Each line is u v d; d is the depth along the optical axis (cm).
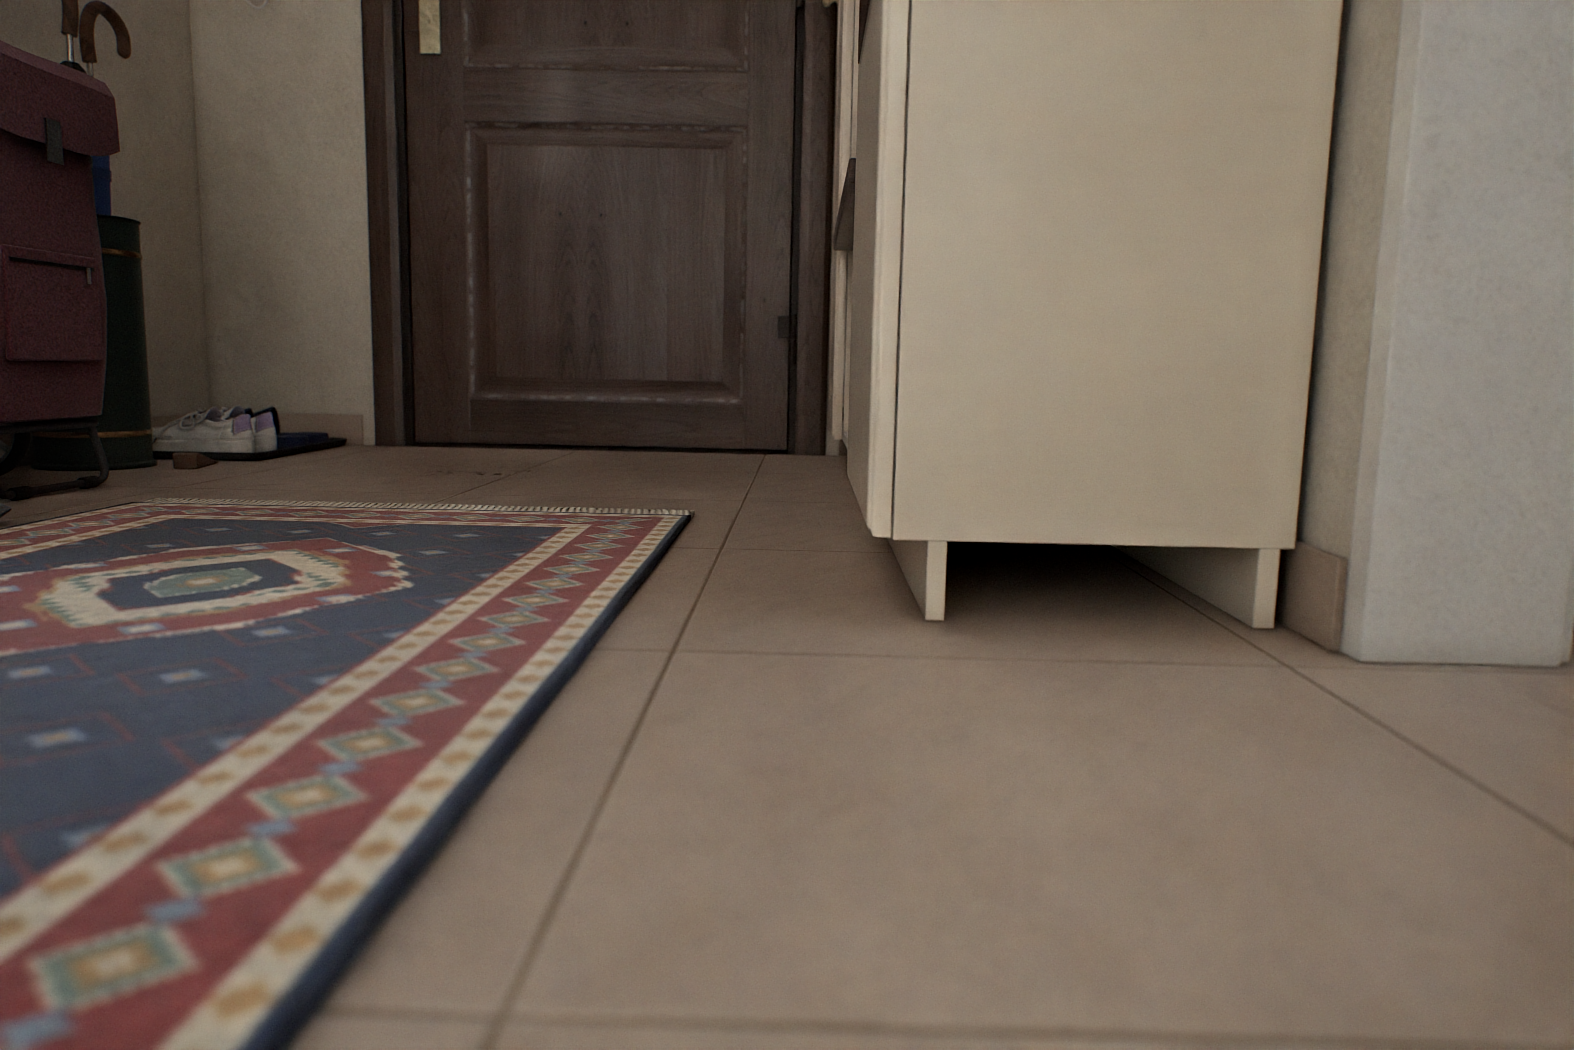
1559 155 76.1
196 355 260.0
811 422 262.5
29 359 154.1
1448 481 79.4
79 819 47.6
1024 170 86.6
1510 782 57.7
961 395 89.2
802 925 41.4
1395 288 77.7
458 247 260.6
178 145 250.6
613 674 74.3
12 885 41.6
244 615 85.7
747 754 59.5
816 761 58.7
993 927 41.5
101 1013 33.6
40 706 62.6
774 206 257.7
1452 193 76.6
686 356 263.1
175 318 251.0
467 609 89.3
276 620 84.2
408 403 265.5
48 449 194.8
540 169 257.8
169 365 249.1
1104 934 41.2
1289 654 83.4
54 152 156.1
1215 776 57.7
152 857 44.1
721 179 257.2
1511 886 45.8
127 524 130.1
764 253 259.3
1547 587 80.4
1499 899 44.6
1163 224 87.0
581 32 253.2
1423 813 53.3
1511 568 80.2
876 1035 34.7
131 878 42.3
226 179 259.1
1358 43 83.8
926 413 89.5
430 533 128.0
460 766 54.7
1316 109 85.5
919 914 42.4
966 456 89.9
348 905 40.4
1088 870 46.5
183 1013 33.7
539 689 67.9
